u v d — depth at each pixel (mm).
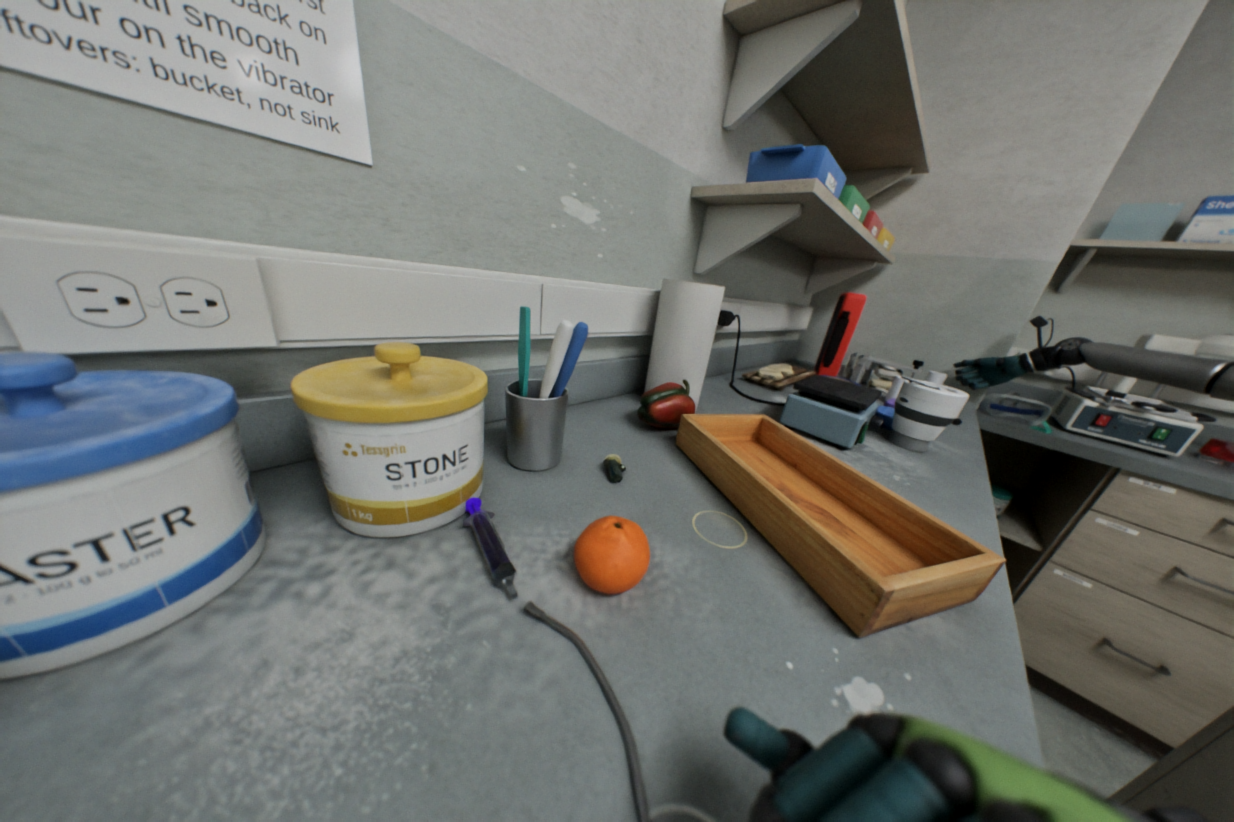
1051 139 913
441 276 382
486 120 386
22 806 137
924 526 333
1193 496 881
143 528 180
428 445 264
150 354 279
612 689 204
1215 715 919
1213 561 878
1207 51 1041
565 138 455
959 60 996
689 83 568
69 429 168
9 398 169
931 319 1140
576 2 408
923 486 505
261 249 284
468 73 360
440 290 386
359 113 312
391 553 271
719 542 334
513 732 179
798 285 1229
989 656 259
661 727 190
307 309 314
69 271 213
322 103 294
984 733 209
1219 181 1065
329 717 174
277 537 270
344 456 248
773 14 550
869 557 327
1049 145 917
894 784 97
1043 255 958
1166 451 955
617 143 513
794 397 619
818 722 202
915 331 1173
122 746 155
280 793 149
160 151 250
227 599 221
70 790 142
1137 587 968
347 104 305
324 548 267
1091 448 970
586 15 421
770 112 753
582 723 186
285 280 298
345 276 325
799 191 538
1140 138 1142
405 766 162
